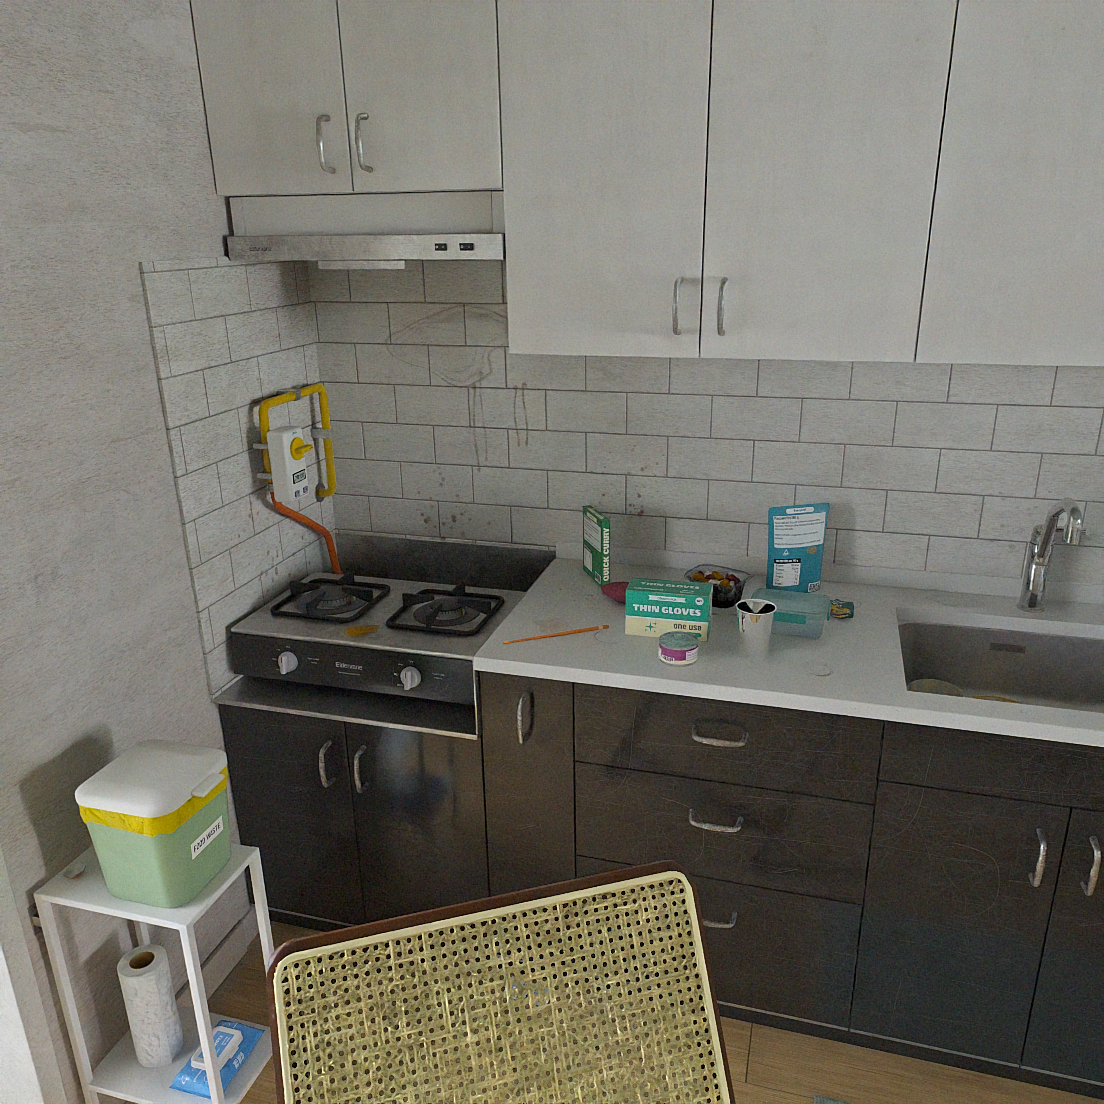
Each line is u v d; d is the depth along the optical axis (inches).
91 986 70.65
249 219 77.87
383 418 93.51
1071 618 77.42
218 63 73.13
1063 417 76.14
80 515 65.65
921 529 82.31
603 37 64.81
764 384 81.90
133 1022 69.09
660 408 85.23
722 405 83.55
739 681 67.84
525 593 84.72
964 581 82.55
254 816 86.01
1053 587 80.61
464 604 83.08
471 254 72.44
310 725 80.44
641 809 73.74
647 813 73.71
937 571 83.16
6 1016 64.41
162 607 74.69
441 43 67.95
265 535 87.08
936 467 80.20
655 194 67.29
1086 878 65.21
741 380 82.34
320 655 79.74
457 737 76.45
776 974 75.42
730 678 68.30
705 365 82.78
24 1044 64.93
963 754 64.67
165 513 74.12
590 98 66.36
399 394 92.13
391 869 83.44
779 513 80.48
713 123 64.67
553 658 71.88
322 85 71.41
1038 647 78.00
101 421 66.83
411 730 76.57
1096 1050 69.54
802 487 84.01
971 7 58.42
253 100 73.34
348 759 80.71
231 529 81.96
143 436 71.04
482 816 78.49
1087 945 66.89
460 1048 37.78
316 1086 36.29
